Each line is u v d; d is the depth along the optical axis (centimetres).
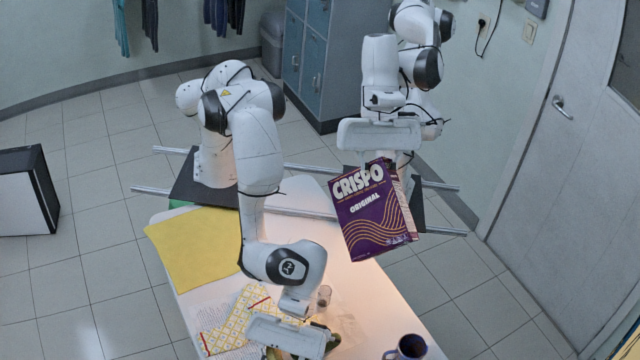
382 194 110.7
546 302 220.4
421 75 108.5
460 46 236.2
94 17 303.3
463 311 222.4
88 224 242.3
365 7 267.2
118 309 205.6
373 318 131.7
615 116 158.9
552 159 200.0
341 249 150.3
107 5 302.8
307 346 110.9
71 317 197.2
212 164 157.2
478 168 249.4
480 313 221.8
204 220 154.2
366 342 125.6
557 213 204.0
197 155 165.6
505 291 232.8
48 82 314.7
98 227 241.7
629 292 163.7
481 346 207.0
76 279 214.2
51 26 287.3
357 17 269.5
